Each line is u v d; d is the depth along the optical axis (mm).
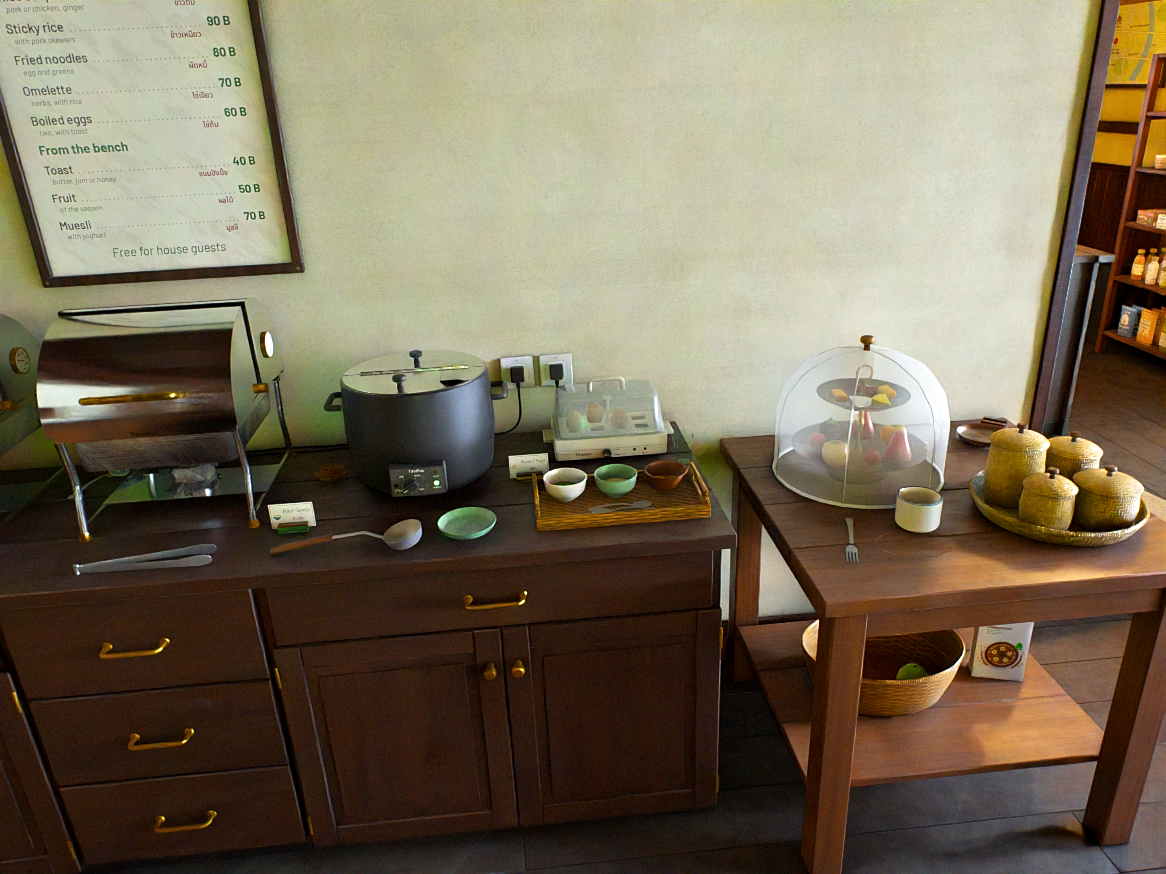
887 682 1972
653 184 2048
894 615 1633
